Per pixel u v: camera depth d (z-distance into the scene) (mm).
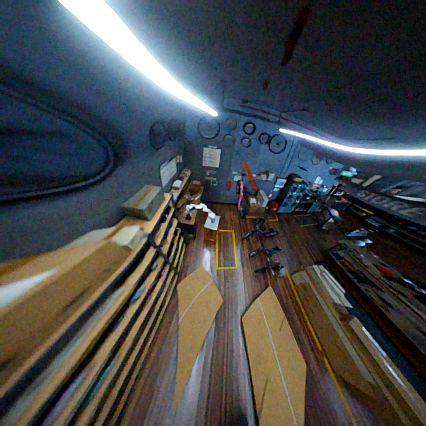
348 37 618
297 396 1402
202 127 2773
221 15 619
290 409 1358
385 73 812
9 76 591
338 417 1484
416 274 3303
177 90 375
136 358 1258
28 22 647
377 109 1224
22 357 529
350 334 1523
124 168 957
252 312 1640
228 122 2789
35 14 665
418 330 2146
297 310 1849
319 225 3935
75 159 689
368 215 4858
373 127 1750
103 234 748
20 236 637
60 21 713
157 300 1347
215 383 1354
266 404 1329
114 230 775
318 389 1516
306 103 1449
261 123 2886
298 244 3212
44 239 681
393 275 2230
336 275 2514
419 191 4108
